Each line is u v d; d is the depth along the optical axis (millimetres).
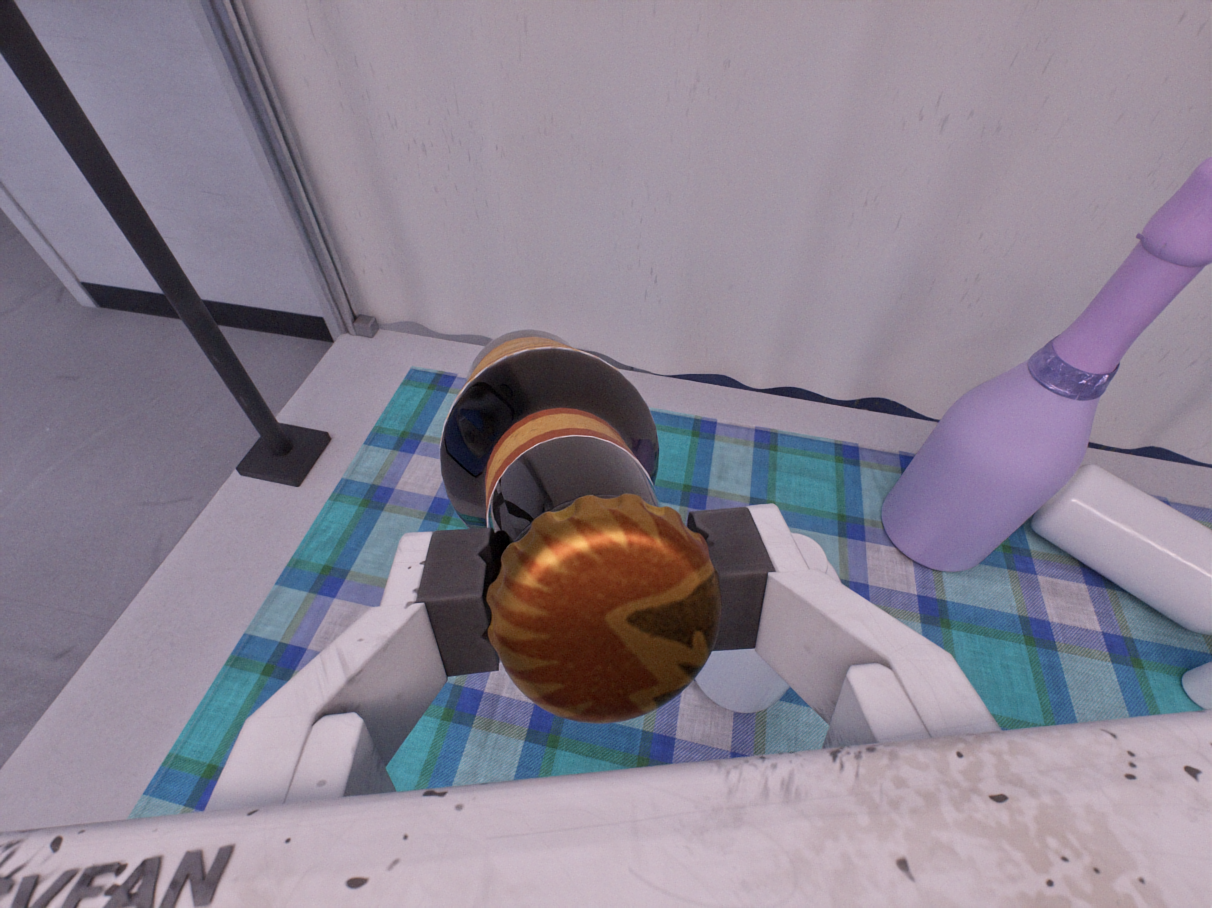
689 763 56
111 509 1514
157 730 400
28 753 389
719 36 392
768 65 406
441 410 591
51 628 1314
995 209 450
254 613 454
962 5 359
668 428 582
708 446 569
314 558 484
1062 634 456
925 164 427
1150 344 501
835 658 79
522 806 52
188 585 467
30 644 1290
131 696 414
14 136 1561
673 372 629
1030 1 348
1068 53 371
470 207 540
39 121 1511
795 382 620
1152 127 379
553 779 55
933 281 505
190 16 1243
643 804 51
